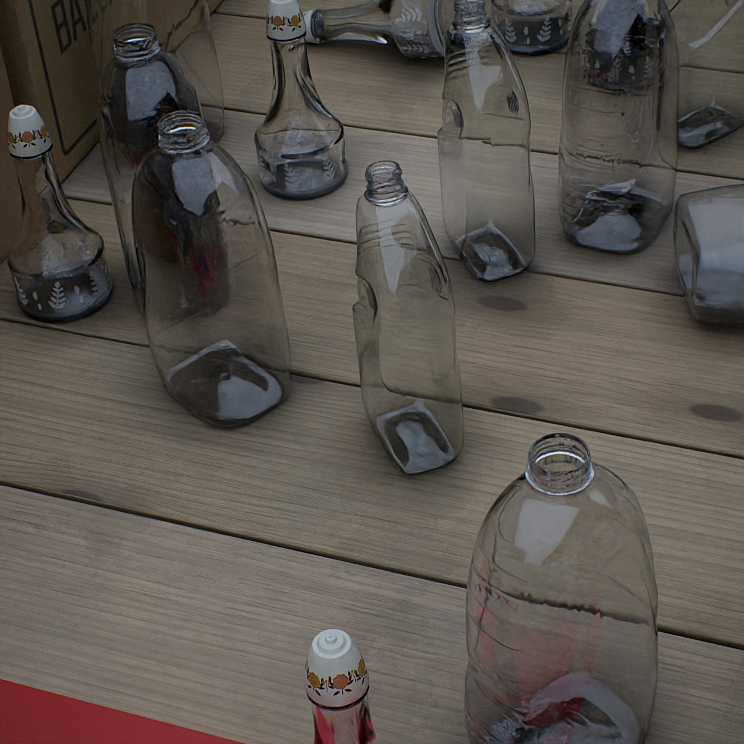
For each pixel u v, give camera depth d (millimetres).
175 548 1351
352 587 1304
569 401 1447
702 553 1302
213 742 1201
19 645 1286
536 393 1458
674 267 1577
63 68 1726
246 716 1218
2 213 1651
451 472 1392
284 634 1274
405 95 1846
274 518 1367
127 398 1495
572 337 1511
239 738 1203
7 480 1427
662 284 1559
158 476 1415
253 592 1308
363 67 1898
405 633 1265
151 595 1314
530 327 1526
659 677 1215
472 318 1543
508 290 1570
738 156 1708
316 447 1427
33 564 1349
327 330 1546
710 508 1338
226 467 1417
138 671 1257
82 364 1536
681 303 1536
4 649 1284
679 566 1294
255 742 1199
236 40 1967
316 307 1573
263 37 1968
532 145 1752
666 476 1369
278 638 1271
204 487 1401
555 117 1789
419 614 1278
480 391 1466
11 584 1335
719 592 1271
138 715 1224
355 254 1631
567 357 1491
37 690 1249
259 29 1983
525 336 1517
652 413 1427
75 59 1745
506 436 1419
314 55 1927
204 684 1243
